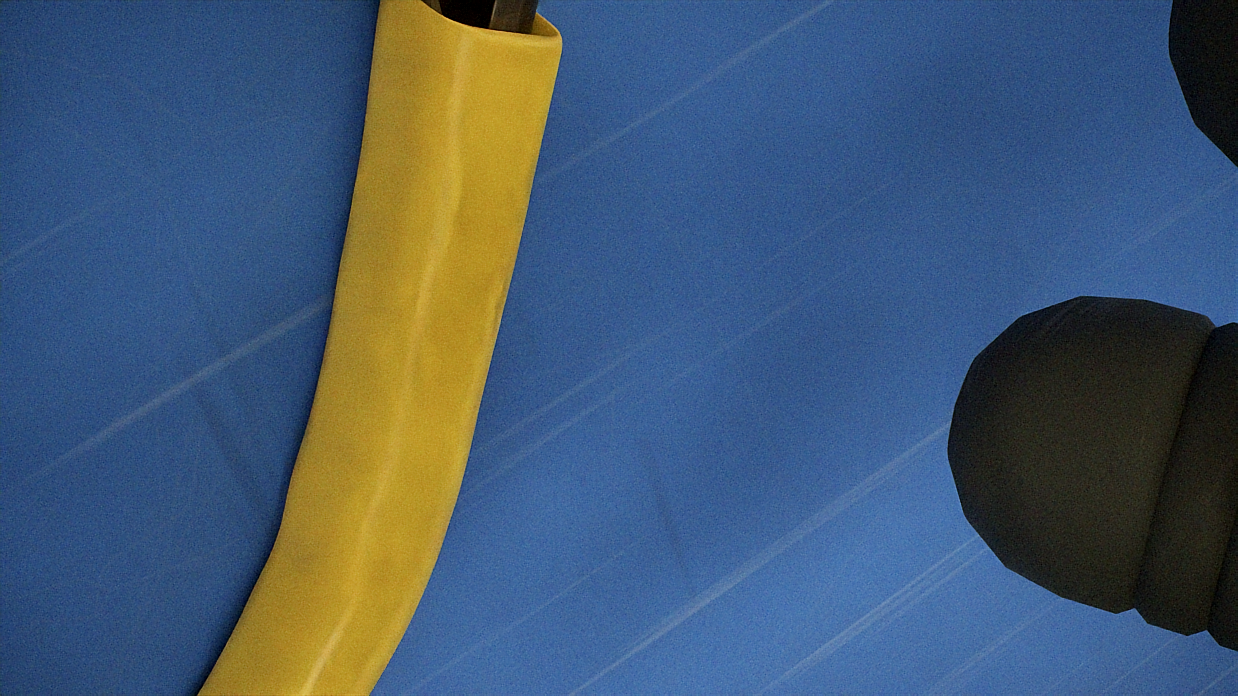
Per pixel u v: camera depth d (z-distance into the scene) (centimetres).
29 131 10.7
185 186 11.4
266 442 12.7
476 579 14.4
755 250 14.3
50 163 10.9
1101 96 15.6
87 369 11.7
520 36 10.9
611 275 13.6
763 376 15.1
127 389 11.9
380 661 12.8
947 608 18.1
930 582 17.7
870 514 16.7
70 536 12.2
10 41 10.4
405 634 14.3
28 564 12.2
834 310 15.1
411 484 12.1
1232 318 18.3
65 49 10.6
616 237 13.5
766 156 13.9
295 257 12.1
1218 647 21.5
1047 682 19.8
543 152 12.8
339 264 12.3
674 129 13.3
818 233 14.6
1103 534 11.4
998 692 19.4
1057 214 16.0
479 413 13.6
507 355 13.5
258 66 11.3
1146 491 11.2
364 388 12.0
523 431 13.9
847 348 15.4
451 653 14.7
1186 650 21.1
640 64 12.8
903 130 14.5
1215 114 10.5
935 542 17.5
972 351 16.3
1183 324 11.6
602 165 13.1
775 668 17.1
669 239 13.8
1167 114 16.2
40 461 11.8
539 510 14.4
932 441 16.7
